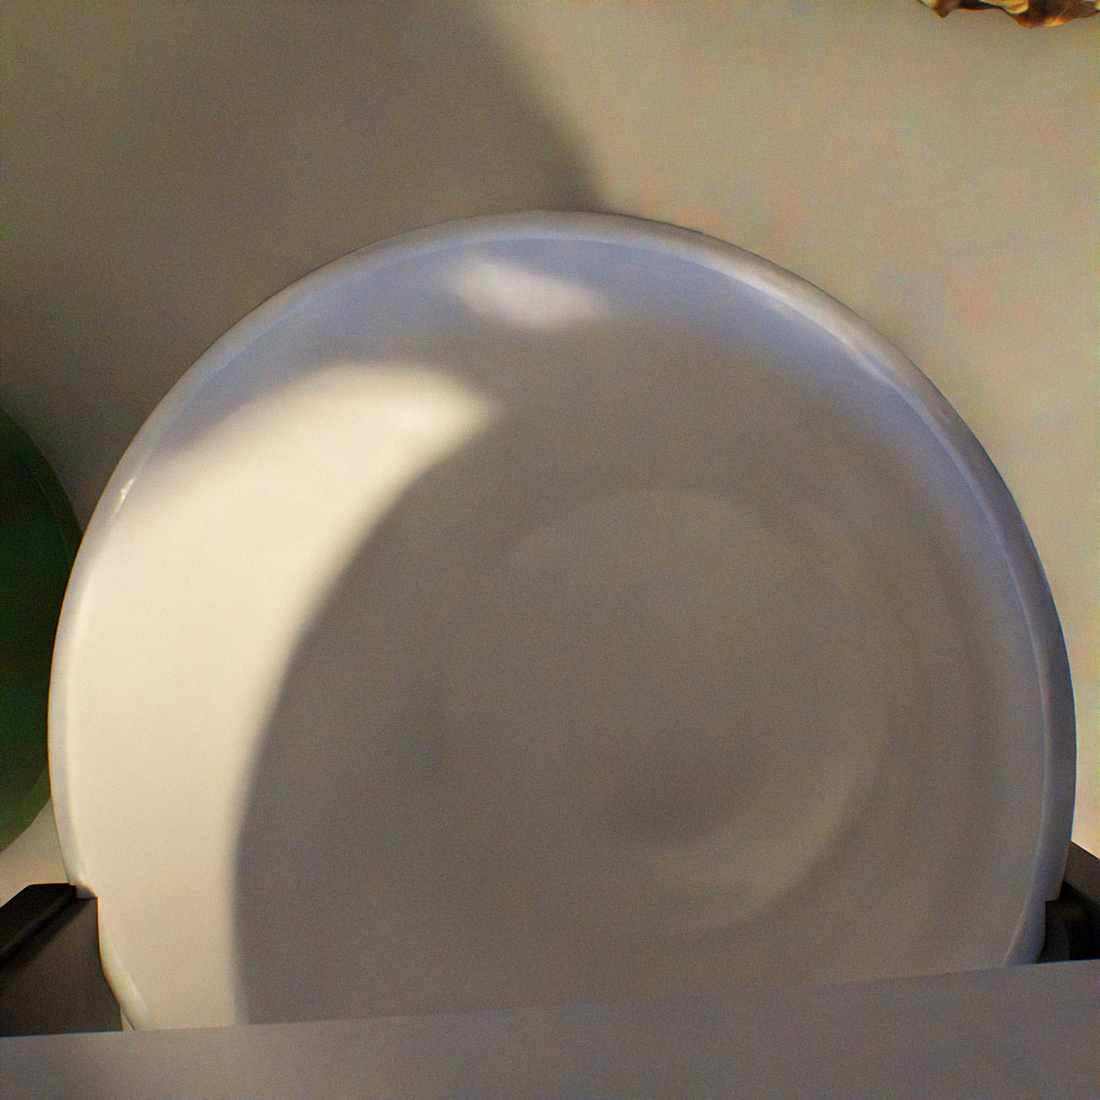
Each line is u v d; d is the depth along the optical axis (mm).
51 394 235
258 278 226
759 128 207
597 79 213
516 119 216
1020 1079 72
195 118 230
